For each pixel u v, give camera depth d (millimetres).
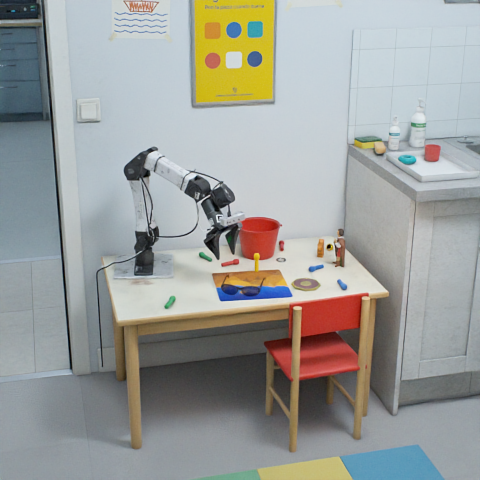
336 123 3260
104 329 3330
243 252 3164
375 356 3204
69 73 2929
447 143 3307
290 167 3279
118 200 3153
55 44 2882
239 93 3106
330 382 3130
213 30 2999
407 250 2848
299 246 3277
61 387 3275
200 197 2830
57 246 4679
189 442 2934
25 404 3160
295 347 2730
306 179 3314
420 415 3097
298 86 3168
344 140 3294
